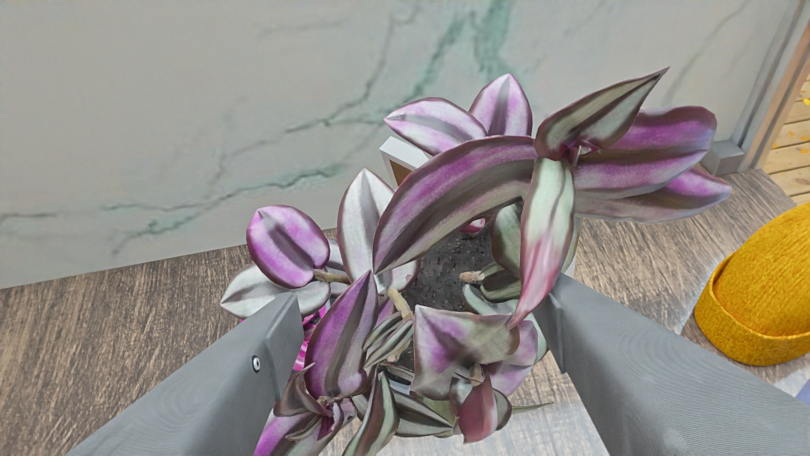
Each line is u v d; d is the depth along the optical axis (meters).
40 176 0.649
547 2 0.616
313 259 0.203
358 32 0.600
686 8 0.653
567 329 0.120
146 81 0.593
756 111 0.773
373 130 0.694
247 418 0.111
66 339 0.696
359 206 0.192
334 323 0.165
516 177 0.174
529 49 0.654
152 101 0.611
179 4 0.544
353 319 0.171
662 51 0.690
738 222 0.755
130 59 0.573
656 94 0.737
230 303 0.209
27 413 0.628
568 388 0.608
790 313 0.559
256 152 0.684
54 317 0.721
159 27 0.556
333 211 0.777
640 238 0.747
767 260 0.566
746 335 0.583
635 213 0.191
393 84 0.653
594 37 0.659
